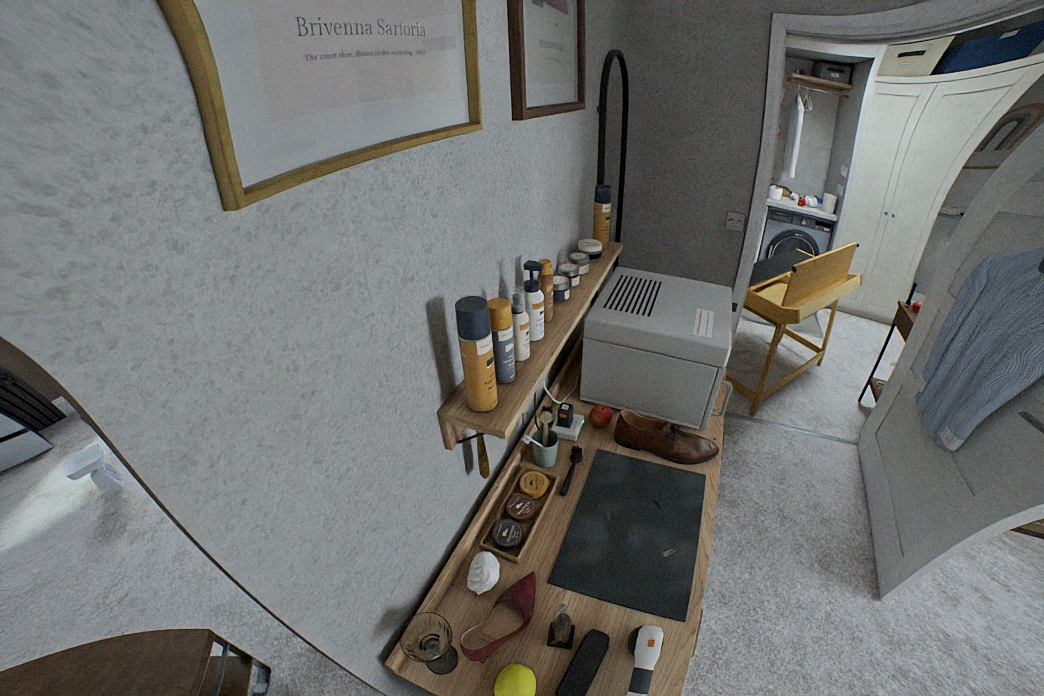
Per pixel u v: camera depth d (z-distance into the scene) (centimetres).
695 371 108.5
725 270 189.4
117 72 19.5
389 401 59.3
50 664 90.2
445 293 67.3
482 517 94.9
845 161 263.9
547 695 65.8
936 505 116.7
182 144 24.3
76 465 176.8
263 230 34.5
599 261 123.2
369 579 62.1
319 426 47.0
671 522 95.7
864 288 309.1
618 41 131.9
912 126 221.1
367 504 58.7
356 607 59.6
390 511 64.8
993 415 100.6
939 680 109.4
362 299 49.7
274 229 35.6
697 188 173.4
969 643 117.3
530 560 90.0
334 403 48.8
